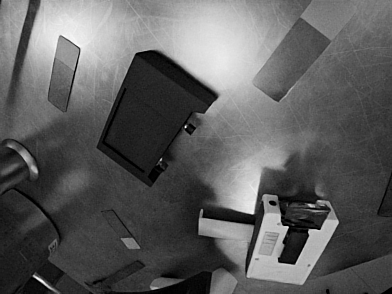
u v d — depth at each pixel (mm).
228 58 149
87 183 260
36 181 296
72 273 432
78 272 417
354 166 158
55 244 349
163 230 259
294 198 187
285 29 130
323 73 136
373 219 174
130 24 156
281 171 178
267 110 158
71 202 292
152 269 315
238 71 151
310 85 142
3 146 270
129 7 150
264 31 135
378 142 145
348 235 189
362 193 166
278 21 129
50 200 309
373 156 150
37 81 207
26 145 263
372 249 189
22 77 211
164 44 156
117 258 331
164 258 290
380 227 176
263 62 144
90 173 249
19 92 223
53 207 316
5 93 230
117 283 383
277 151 171
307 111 150
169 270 303
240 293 283
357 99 136
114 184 245
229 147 181
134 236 285
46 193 303
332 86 138
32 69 202
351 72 130
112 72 179
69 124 222
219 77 157
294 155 168
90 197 272
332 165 163
